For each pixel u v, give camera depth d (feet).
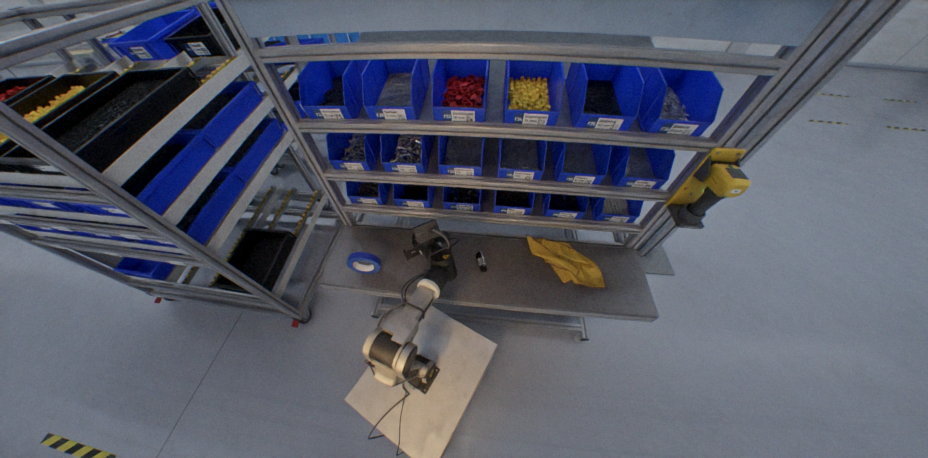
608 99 2.377
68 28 1.711
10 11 3.067
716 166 2.071
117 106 2.592
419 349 2.869
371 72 2.343
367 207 3.389
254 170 3.832
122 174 2.202
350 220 3.651
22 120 1.559
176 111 2.591
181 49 4.003
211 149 3.148
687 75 2.278
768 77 1.637
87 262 4.118
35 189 2.266
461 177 2.818
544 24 1.583
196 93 2.768
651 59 1.671
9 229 3.259
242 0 1.633
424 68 2.510
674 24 1.479
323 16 1.677
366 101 2.309
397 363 1.509
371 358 1.631
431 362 2.355
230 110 3.345
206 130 3.031
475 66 2.581
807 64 2.710
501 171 2.730
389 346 1.564
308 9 1.650
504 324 4.764
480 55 1.779
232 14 1.706
